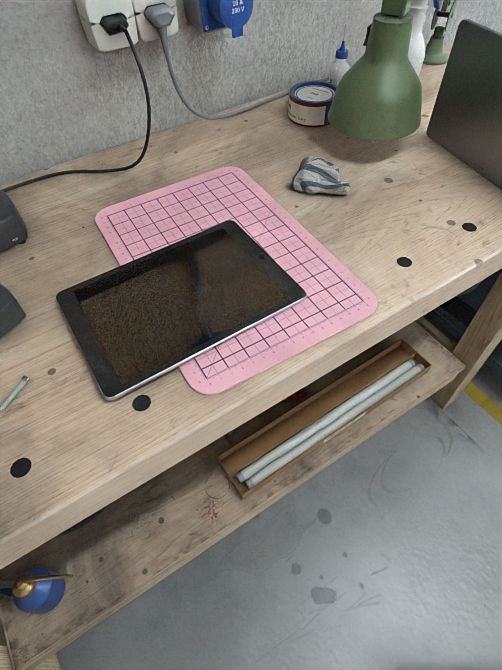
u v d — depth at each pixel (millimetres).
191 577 1119
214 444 1083
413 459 1292
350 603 1072
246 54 750
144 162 692
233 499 998
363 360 1224
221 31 701
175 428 403
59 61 608
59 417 414
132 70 667
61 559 932
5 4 537
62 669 1011
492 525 1172
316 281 510
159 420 409
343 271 519
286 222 580
